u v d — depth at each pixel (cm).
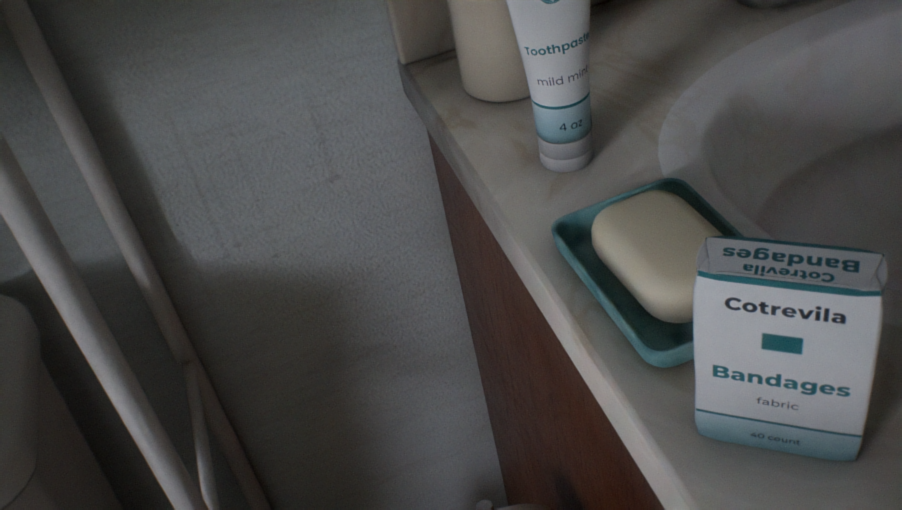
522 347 73.6
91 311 53.9
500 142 66.0
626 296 51.9
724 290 38.2
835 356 38.4
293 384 94.8
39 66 66.9
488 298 81.0
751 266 37.8
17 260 77.6
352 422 100.5
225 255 83.7
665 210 52.6
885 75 73.0
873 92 73.3
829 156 73.3
